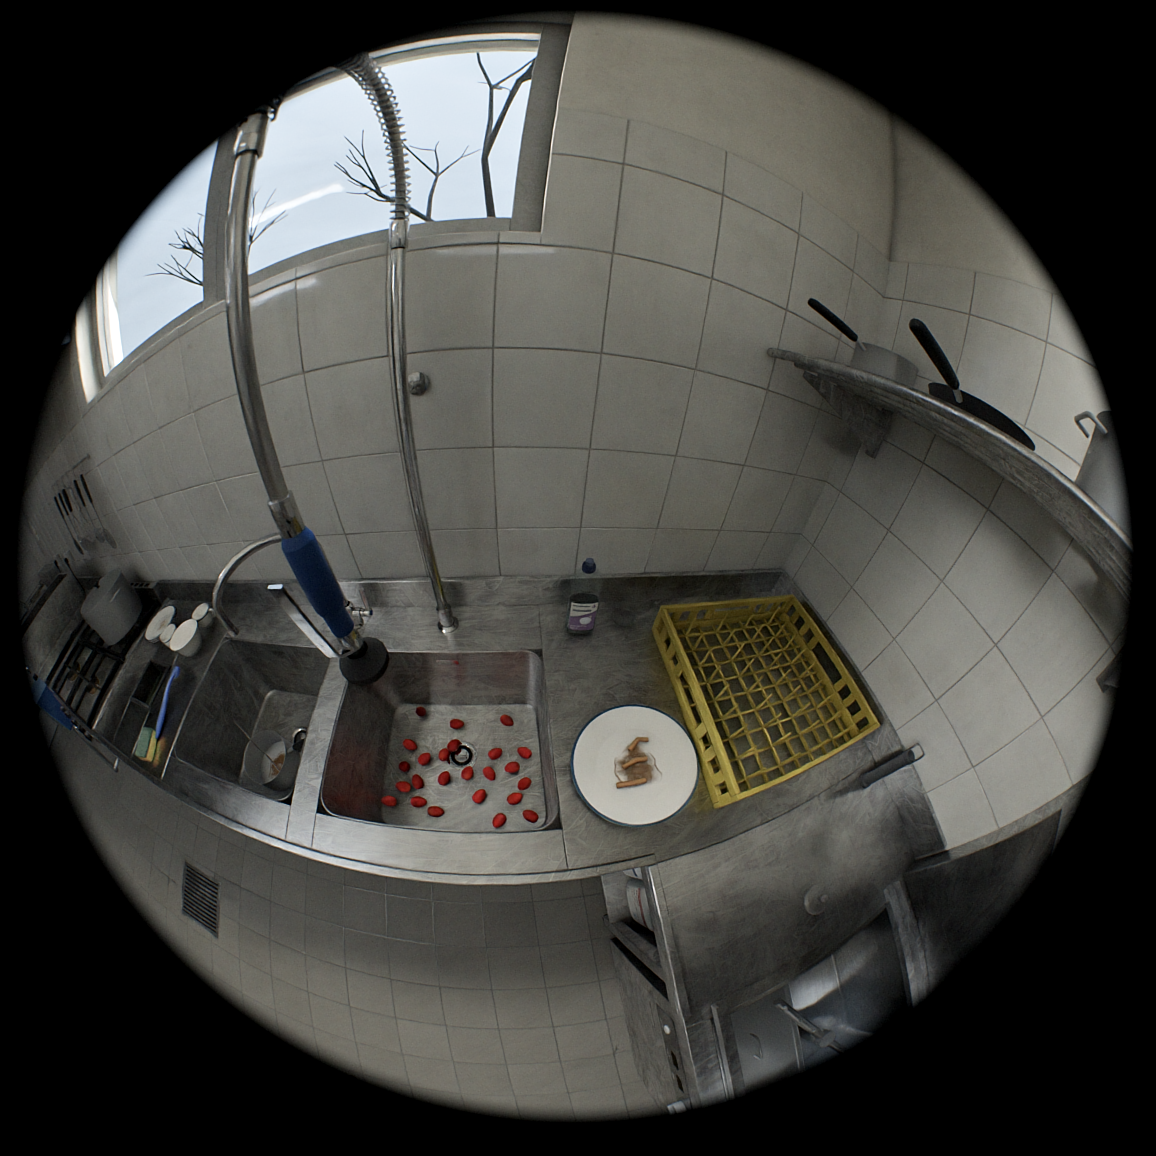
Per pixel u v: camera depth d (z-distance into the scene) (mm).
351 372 445
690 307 458
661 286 429
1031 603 179
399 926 585
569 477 678
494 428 582
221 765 448
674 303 453
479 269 377
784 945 221
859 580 665
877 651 588
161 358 217
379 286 354
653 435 636
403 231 248
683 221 337
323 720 527
